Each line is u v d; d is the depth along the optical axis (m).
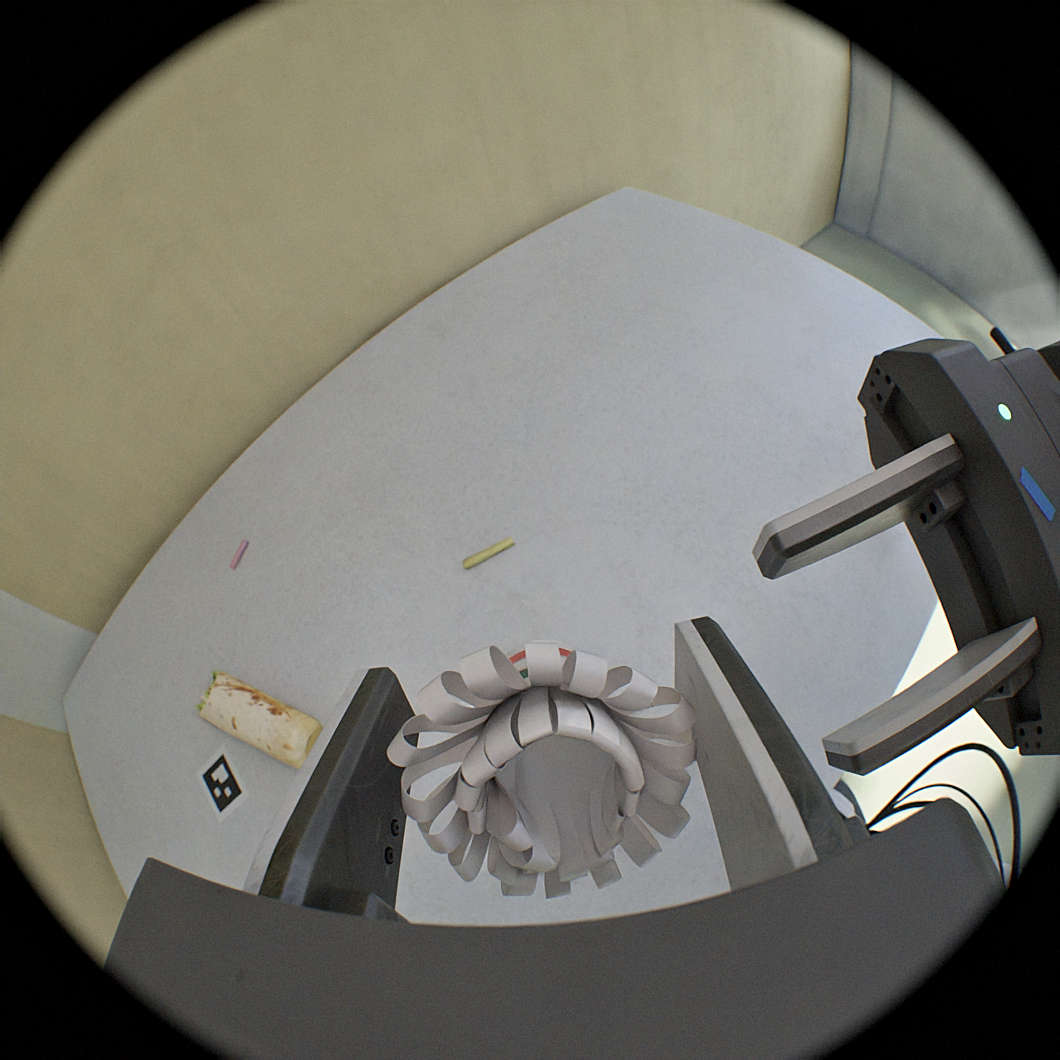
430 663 0.426
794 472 0.430
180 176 0.302
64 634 0.524
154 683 0.481
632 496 0.457
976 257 1.074
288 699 0.436
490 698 0.080
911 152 0.945
